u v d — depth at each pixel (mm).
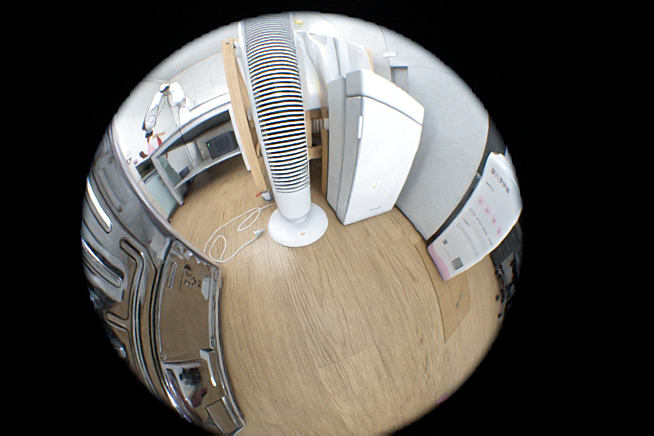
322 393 112
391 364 132
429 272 292
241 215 595
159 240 140
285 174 291
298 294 344
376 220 497
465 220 131
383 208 475
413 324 200
